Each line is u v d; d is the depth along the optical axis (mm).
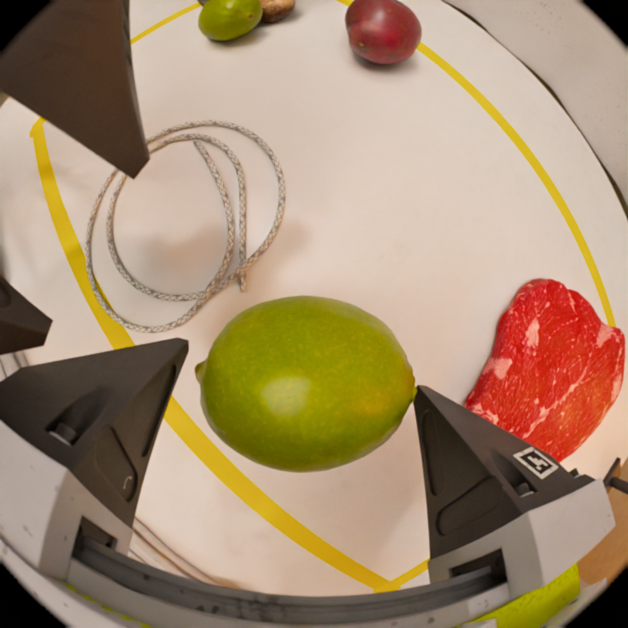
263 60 194
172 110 188
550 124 215
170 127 183
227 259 183
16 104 169
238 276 182
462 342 198
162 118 187
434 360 196
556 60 170
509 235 203
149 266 185
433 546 57
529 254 204
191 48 190
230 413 71
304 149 194
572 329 188
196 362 185
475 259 200
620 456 217
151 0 188
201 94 190
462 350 197
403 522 191
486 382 183
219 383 73
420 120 201
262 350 73
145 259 185
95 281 181
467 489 57
